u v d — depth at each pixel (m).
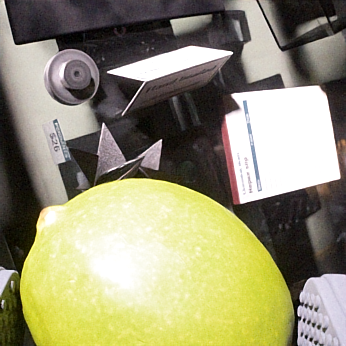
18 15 0.429
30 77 0.906
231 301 0.118
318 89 0.590
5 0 0.426
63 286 0.118
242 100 0.536
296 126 0.569
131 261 0.116
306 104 0.579
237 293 0.120
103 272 0.115
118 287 0.114
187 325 0.113
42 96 0.915
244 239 0.130
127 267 0.116
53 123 0.663
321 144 0.586
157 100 0.491
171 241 0.120
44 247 0.127
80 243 0.121
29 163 0.897
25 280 0.127
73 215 0.130
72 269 0.118
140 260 0.117
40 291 0.122
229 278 0.120
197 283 0.117
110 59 0.722
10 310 0.129
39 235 0.133
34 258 0.128
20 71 0.897
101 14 0.466
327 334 0.116
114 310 0.113
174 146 0.762
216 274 0.119
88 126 0.953
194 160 0.777
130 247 0.118
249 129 0.538
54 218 0.133
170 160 0.757
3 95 0.881
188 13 0.512
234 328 0.117
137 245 0.119
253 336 0.119
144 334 0.112
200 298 0.116
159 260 0.117
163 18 0.498
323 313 0.120
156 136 1.012
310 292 0.133
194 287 0.116
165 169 0.753
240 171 0.529
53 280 0.120
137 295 0.113
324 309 0.120
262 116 0.547
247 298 0.121
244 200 0.529
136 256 0.117
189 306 0.114
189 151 0.774
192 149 0.776
